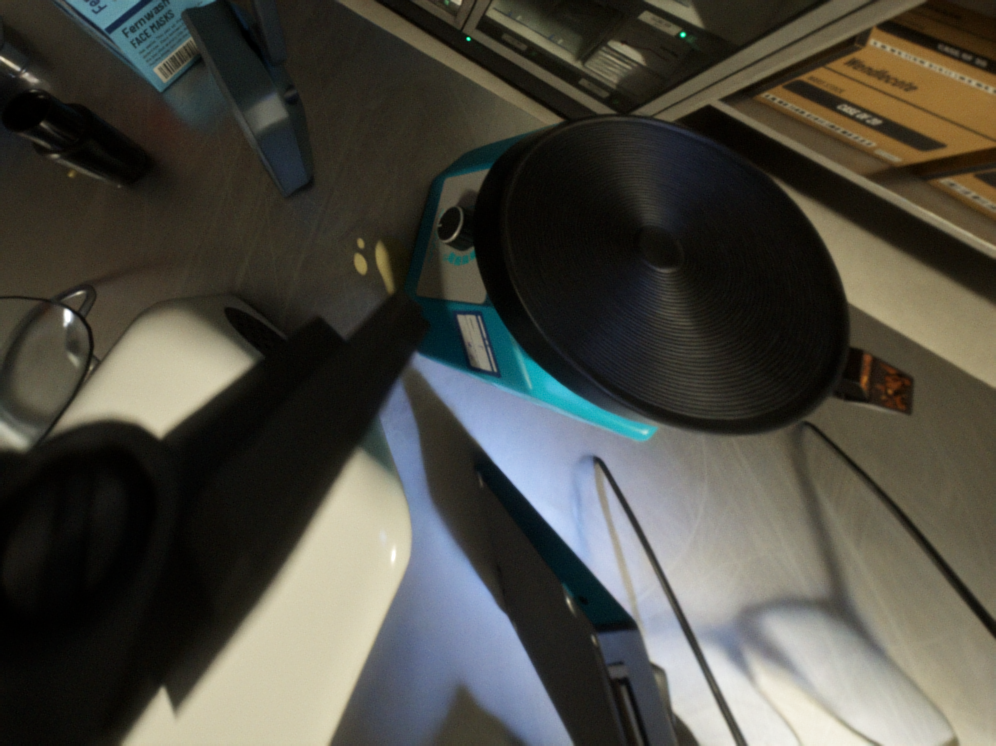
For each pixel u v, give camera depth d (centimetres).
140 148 27.9
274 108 15.2
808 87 86.8
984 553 17.6
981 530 17.9
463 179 21.7
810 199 106.7
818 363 10.9
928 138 79.6
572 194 13.3
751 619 17.2
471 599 18.0
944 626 16.8
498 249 12.8
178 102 30.8
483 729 16.4
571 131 14.3
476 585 18.2
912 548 17.8
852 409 20.1
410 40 138.3
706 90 81.8
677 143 13.8
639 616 17.5
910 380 18.9
